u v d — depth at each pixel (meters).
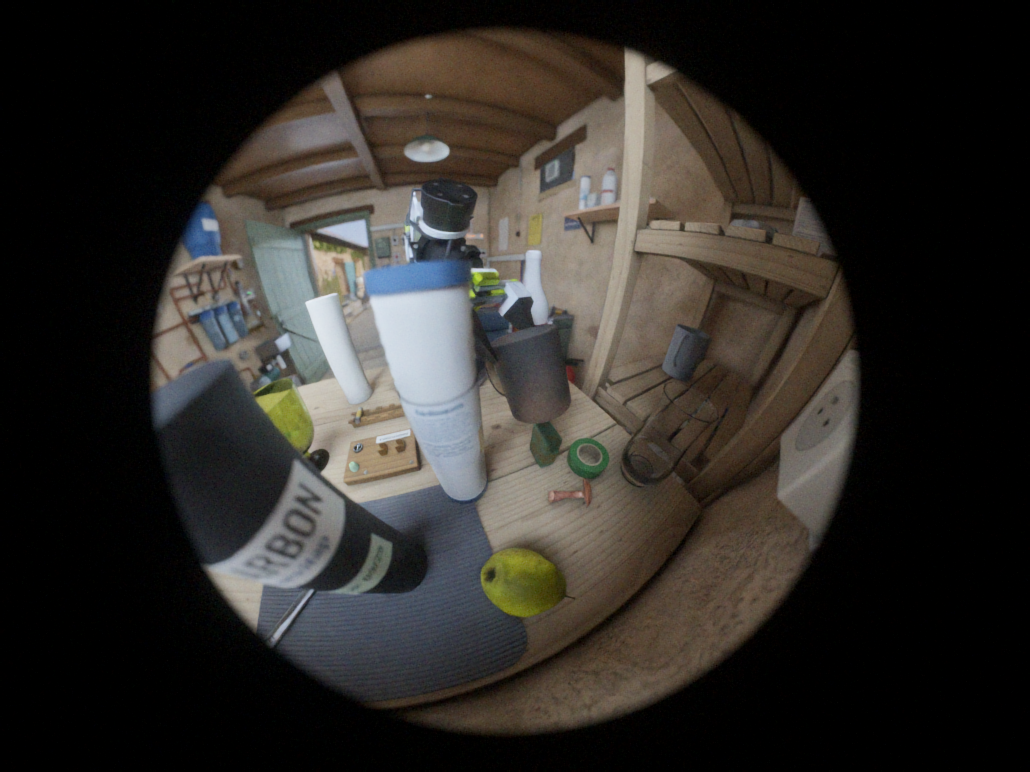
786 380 0.094
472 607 0.113
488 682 0.056
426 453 0.148
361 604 0.094
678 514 0.174
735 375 0.468
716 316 0.529
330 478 0.210
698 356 0.369
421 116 0.612
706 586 0.064
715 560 0.082
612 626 0.089
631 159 0.170
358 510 0.083
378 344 2.870
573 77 0.326
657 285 0.757
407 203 1.822
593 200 0.756
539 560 0.118
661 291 0.746
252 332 0.978
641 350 0.943
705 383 0.414
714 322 0.545
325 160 0.682
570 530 0.182
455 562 0.149
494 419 0.339
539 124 0.743
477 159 1.208
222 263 0.487
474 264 0.198
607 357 0.378
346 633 0.066
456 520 0.189
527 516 0.200
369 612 0.090
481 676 0.059
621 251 0.269
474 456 0.161
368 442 0.259
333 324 0.263
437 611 0.106
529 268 0.339
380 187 1.340
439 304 0.084
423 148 0.684
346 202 1.465
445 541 0.167
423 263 0.069
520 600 0.088
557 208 1.175
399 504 0.197
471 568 0.145
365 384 0.362
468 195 0.149
